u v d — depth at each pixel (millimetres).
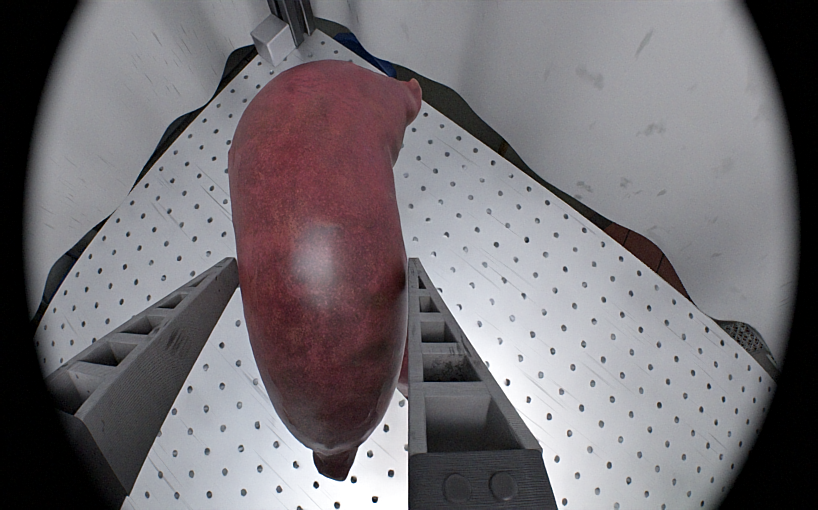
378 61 1031
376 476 304
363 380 113
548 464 309
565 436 317
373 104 140
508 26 298
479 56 358
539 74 309
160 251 364
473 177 401
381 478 304
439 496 50
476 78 385
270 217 106
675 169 287
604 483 304
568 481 305
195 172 395
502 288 361
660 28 209
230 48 448
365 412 119
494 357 340
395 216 126
